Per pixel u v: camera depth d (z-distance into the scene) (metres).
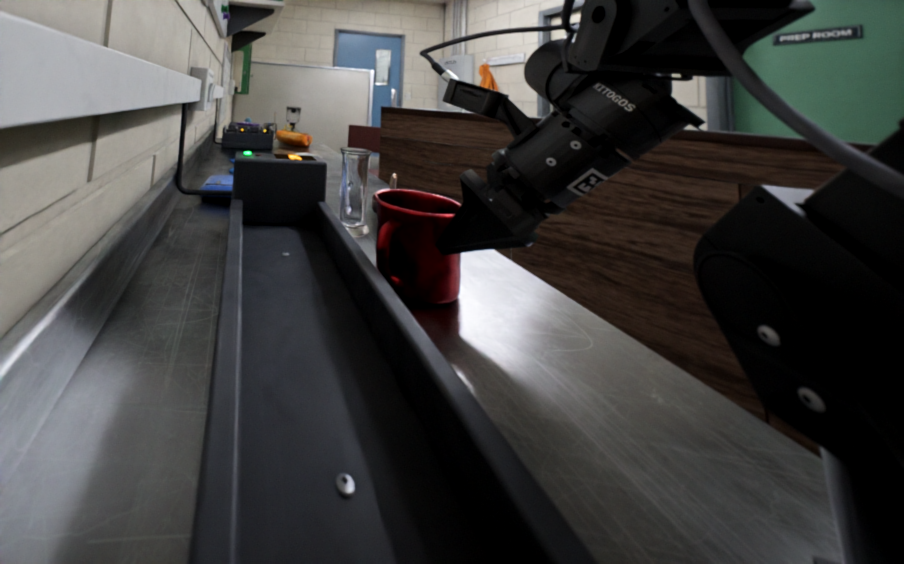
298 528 0.151
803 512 0.200
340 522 0.154
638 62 0.269
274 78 3.631
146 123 0.405
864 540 0.155
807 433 0.157
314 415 0.198
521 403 0.236
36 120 0.147
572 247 1.190
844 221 0.157
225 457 0.140
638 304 1.102
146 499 0.169
